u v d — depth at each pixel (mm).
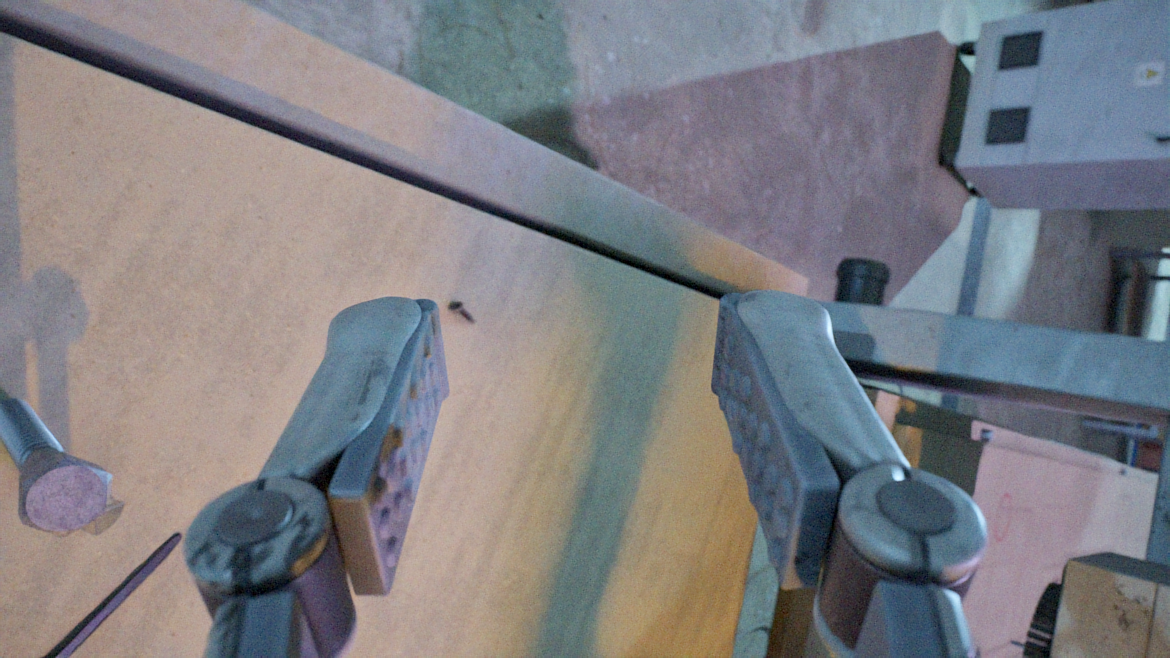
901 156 2906
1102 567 671
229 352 335
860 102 2622
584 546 516
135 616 319
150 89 303
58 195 284
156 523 321
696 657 630
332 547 64
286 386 356
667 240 573
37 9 288
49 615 296
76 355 294
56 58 279
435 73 1411
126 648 317
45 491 189
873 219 2788
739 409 86
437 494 424
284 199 346
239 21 341
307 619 63
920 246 3128
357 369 81
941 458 995
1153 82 2605
